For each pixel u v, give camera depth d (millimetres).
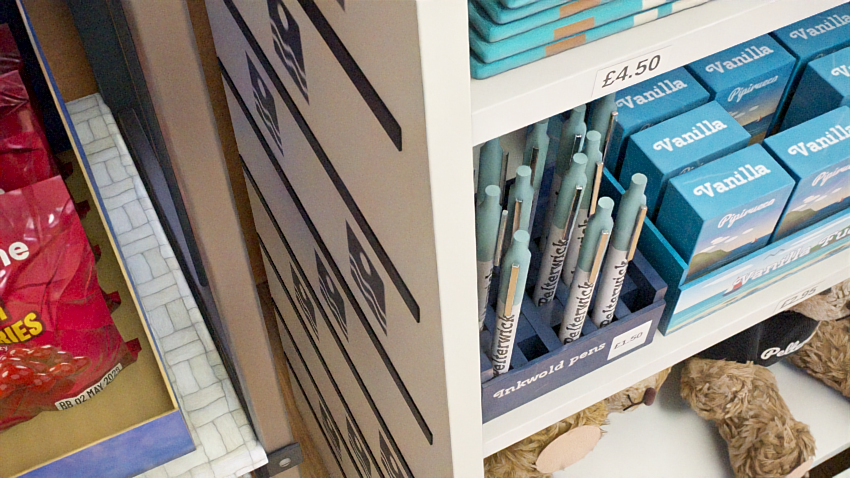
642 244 507
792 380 791
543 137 428
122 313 587
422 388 474
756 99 535
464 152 340
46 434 538
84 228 627
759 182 470
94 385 543
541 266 472
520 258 389
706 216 457
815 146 485
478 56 336
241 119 675
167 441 516
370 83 362
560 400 500
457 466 481
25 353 495
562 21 340
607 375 509
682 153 482
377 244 442
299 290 728
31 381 518
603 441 756
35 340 485
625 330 490
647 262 491
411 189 365
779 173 474
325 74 417
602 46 355
